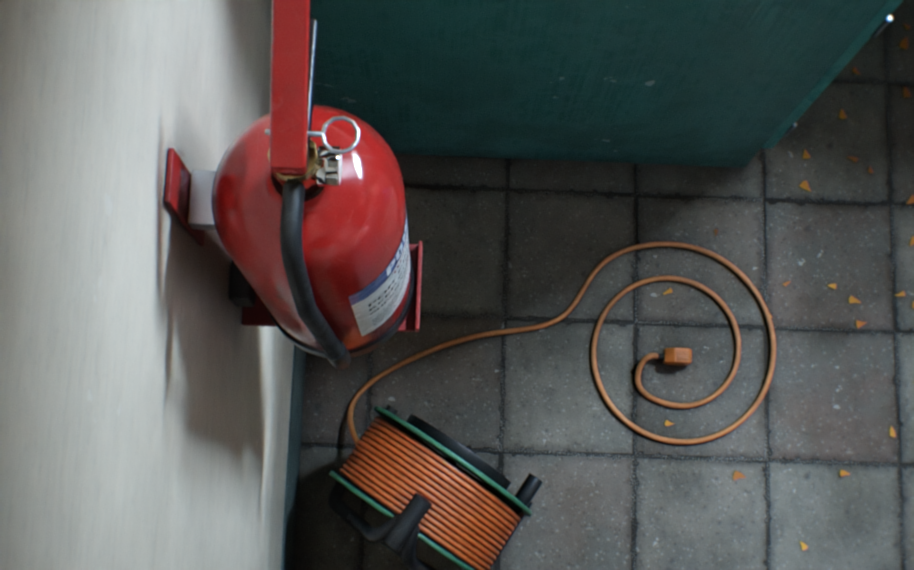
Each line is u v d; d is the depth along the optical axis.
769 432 1.894
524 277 1.928
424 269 1.926
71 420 0.694
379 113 1.773
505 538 1.649
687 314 1.925
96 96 0.719
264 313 1.273
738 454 1.886
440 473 1.577
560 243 1.940
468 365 1.900
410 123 1.812
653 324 1.920
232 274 1.195
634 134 1.827
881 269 1.948
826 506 1.876
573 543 1.854
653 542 1.858
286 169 0.823
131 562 0.846
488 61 1.566
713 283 1.935
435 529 1.567
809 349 1.920
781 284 1.938
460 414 1.885
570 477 1.872
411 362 1.898
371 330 1.174
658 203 1.957
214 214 0.943
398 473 1.585
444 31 1.477
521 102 1.709
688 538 1.861
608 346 1.912
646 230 1.948
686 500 1.871
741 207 1.960
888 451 1.894
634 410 1.894
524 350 1.907
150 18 0.842
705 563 1.854
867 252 1.952
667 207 1.956
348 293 0.973
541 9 1.407
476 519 1.591
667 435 1.889
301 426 1.868
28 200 0.608
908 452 1.895
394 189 0.939
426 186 1.951
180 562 1.012
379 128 1.839
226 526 1.234
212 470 1.144
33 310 0.622
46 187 0.635
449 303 1.917
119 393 0.797
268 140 0.914
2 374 0.581
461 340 1.899
